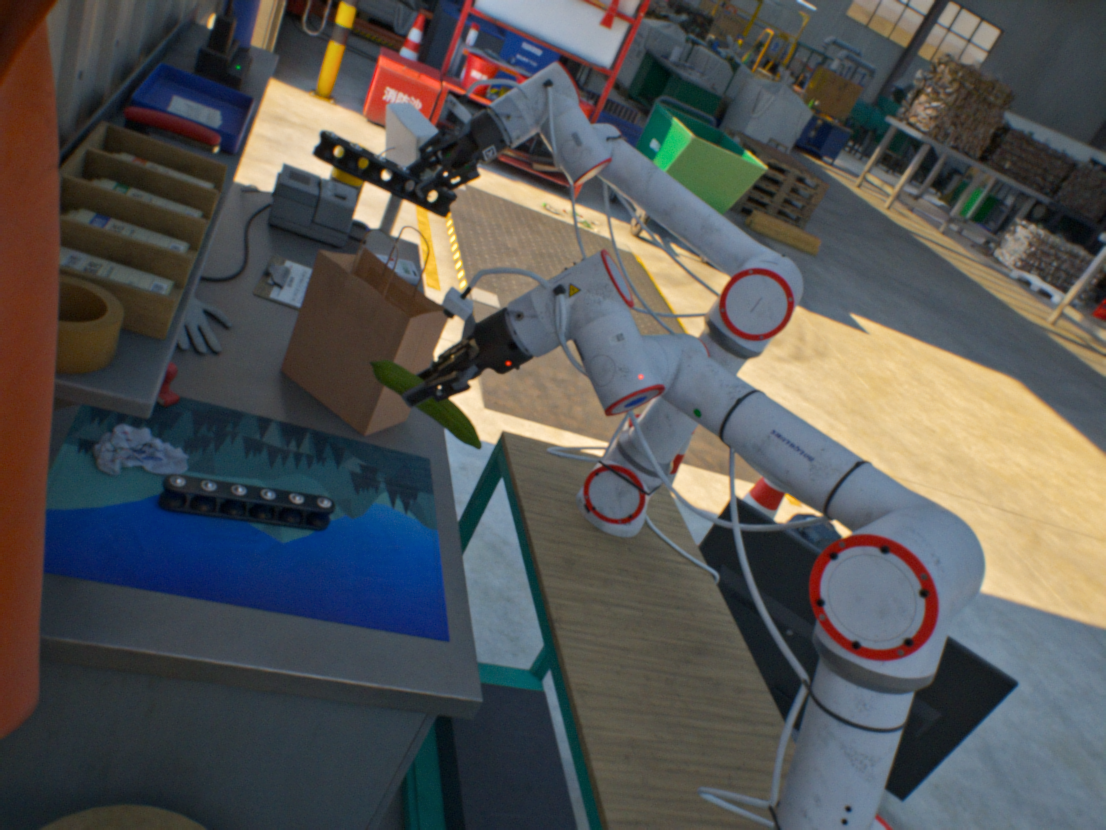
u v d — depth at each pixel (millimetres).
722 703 1466
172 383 1457
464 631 1267
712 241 1519
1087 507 6375
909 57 30475
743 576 2715
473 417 3666
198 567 1154
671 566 1747
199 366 1530
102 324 827
